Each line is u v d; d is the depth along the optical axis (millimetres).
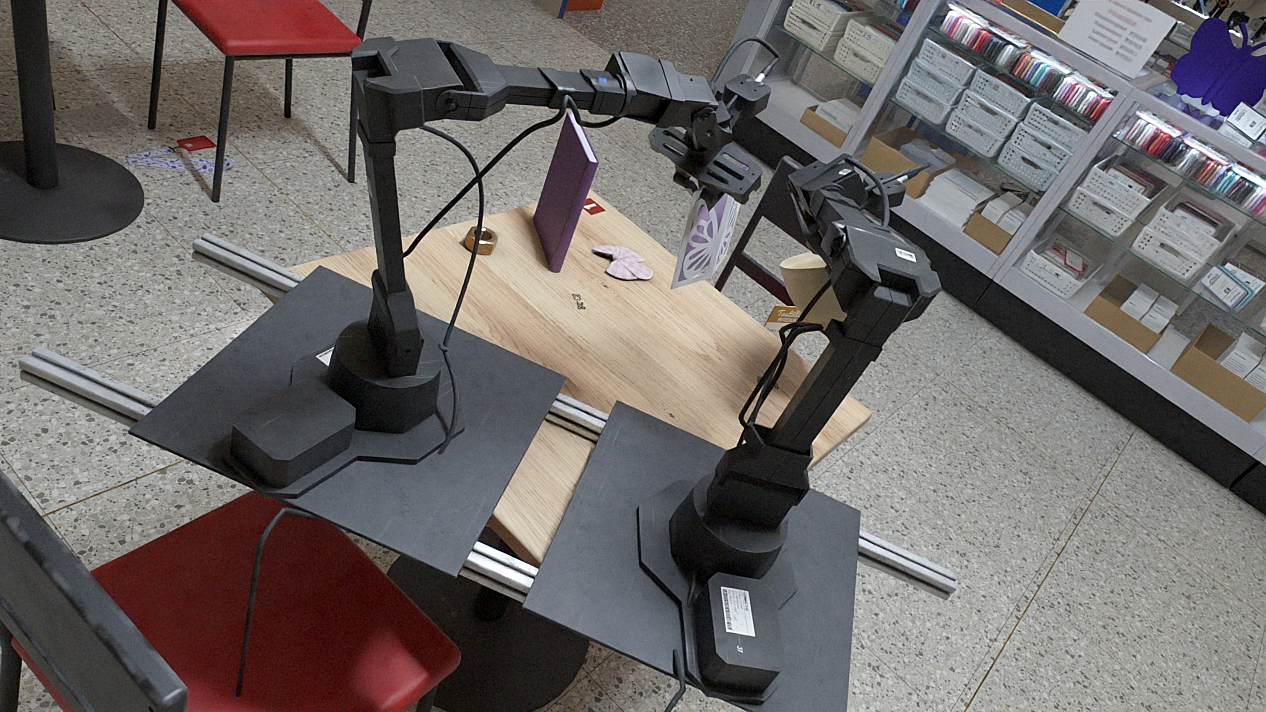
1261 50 3823
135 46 2950
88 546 1663
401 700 1160
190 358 2069
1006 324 3578
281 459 931
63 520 1684
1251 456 3194
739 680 958
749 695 969
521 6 4398
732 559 1029
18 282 2063
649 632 995
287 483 959
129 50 2920
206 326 2158
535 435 1212
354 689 1146
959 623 2294
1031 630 2368
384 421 1052
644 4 5071
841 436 1448
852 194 1073
